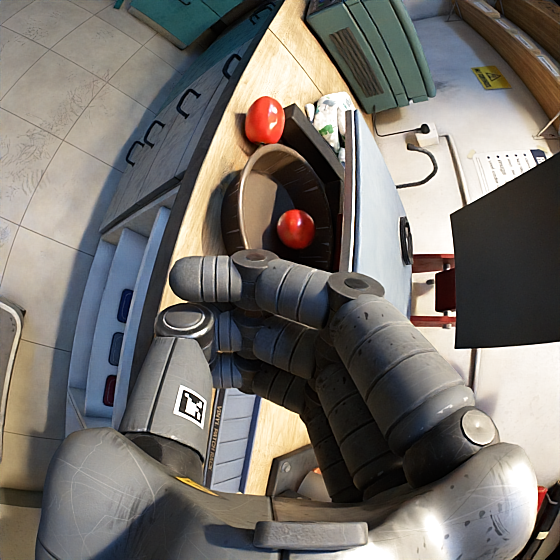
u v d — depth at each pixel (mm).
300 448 377
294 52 439
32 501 411
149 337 210
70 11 531
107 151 905
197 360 113
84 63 717
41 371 667
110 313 623
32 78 536
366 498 67
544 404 324
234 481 258
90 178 857
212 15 876
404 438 55
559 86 259
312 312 114
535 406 341
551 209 220
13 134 546
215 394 255
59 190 753
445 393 55
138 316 459
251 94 320
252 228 314
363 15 432
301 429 389
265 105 268
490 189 572
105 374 590
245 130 294
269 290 123
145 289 474
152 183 526
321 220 382
